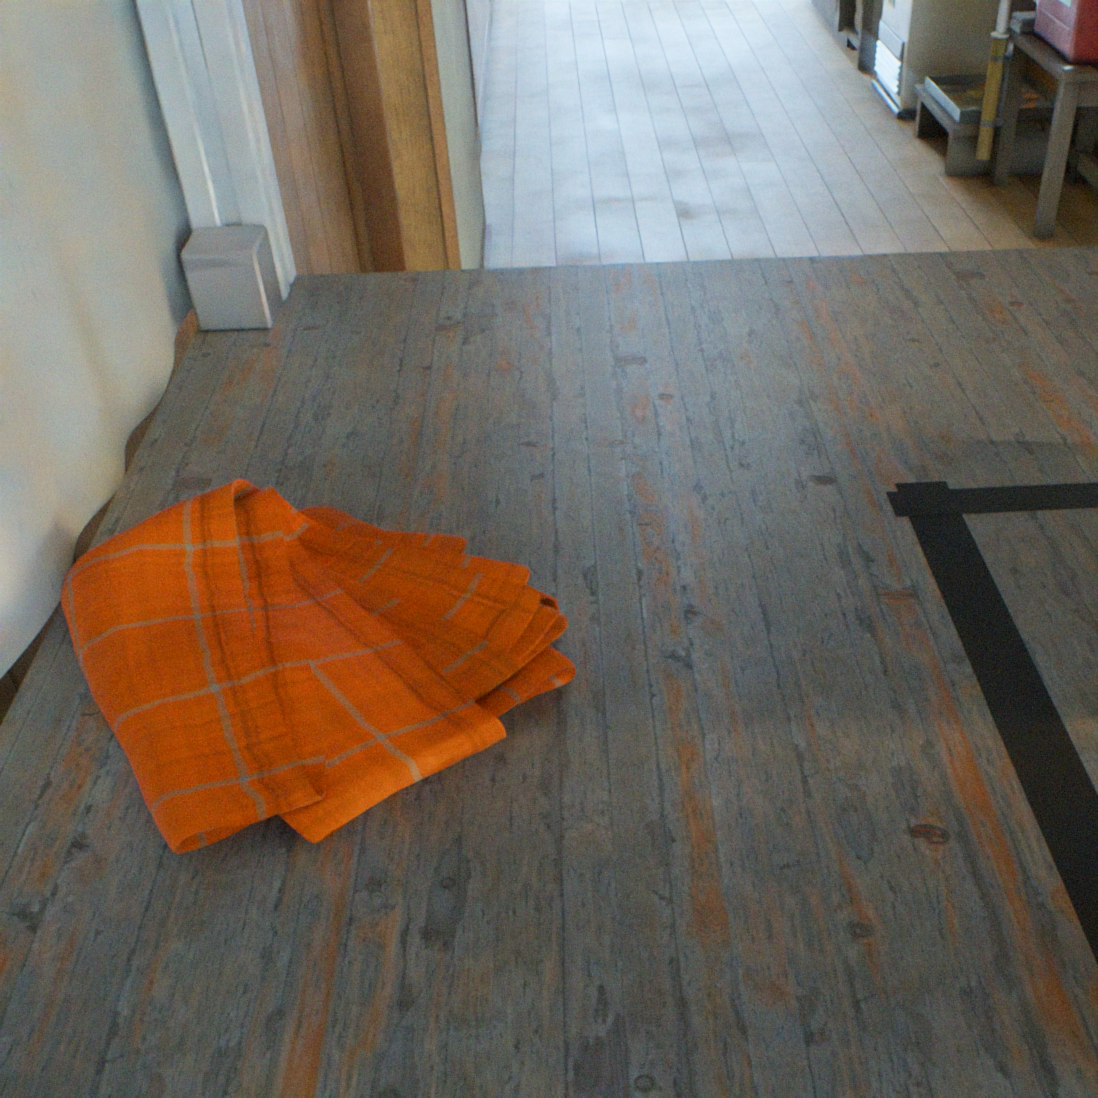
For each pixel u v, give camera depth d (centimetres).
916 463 52.9
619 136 404.6
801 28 511.3
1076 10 303.6
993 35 337.6
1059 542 48.2
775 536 48.8
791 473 52.4
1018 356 60.5
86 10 53.7
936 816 37.2
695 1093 30.2
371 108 145.0
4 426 42.6
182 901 35.1
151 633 40.7
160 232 62.3
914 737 39.8
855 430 55.2
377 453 54.2
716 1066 30.8
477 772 38.9
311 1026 31.8
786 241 332.6
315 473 53.0
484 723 38.5
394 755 37.5
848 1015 31.9
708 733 40.1
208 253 61.5
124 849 36.6
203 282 62.4
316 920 34.5
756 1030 31.6
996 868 35.6
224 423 56.5
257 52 104.1
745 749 39.5
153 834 37.1
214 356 61.9
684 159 385.9
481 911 34.6
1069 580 46.3
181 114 60.7
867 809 37.4
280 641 40.2
